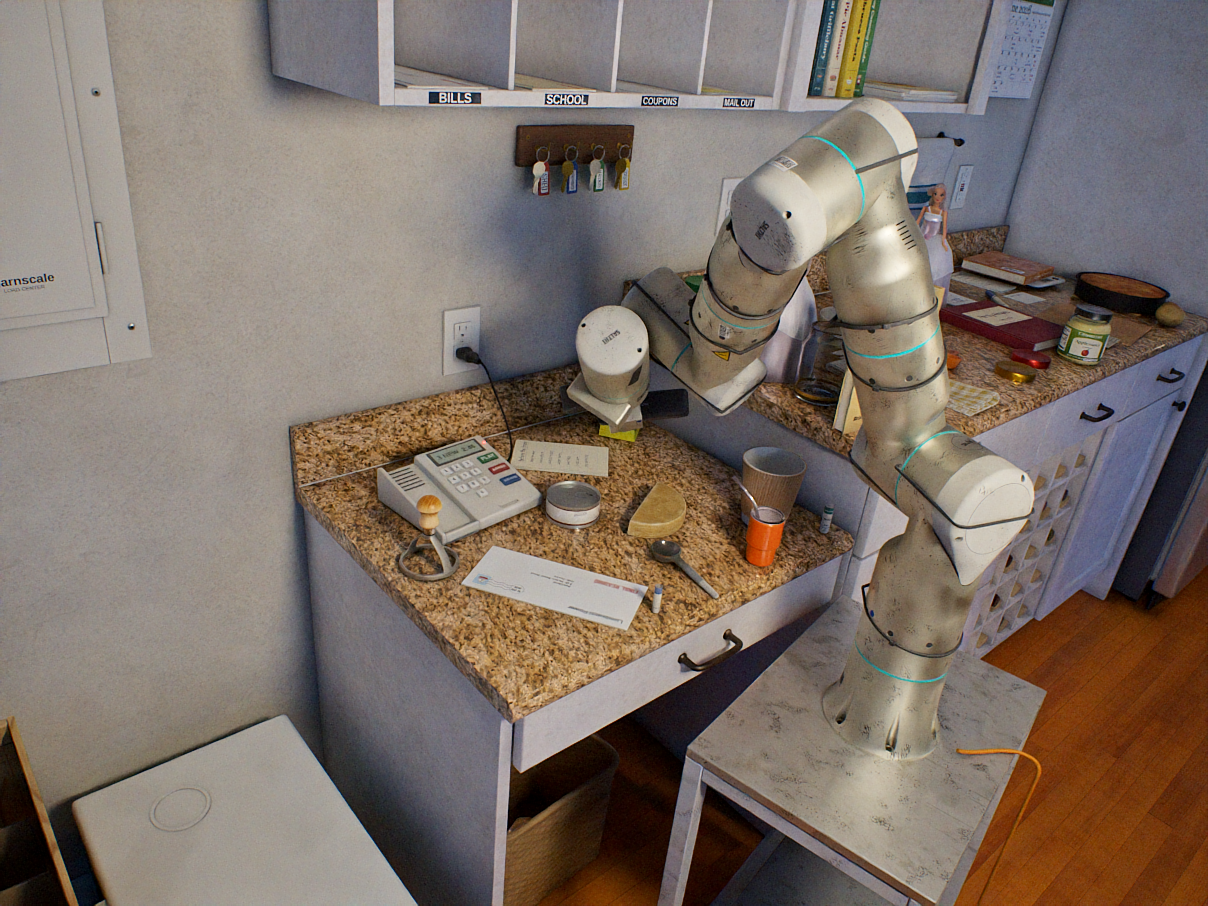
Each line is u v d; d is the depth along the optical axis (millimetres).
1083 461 2182
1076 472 2143
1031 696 1272
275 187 1207
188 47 1068
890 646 1087
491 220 1461
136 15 1018
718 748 1126
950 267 2038
